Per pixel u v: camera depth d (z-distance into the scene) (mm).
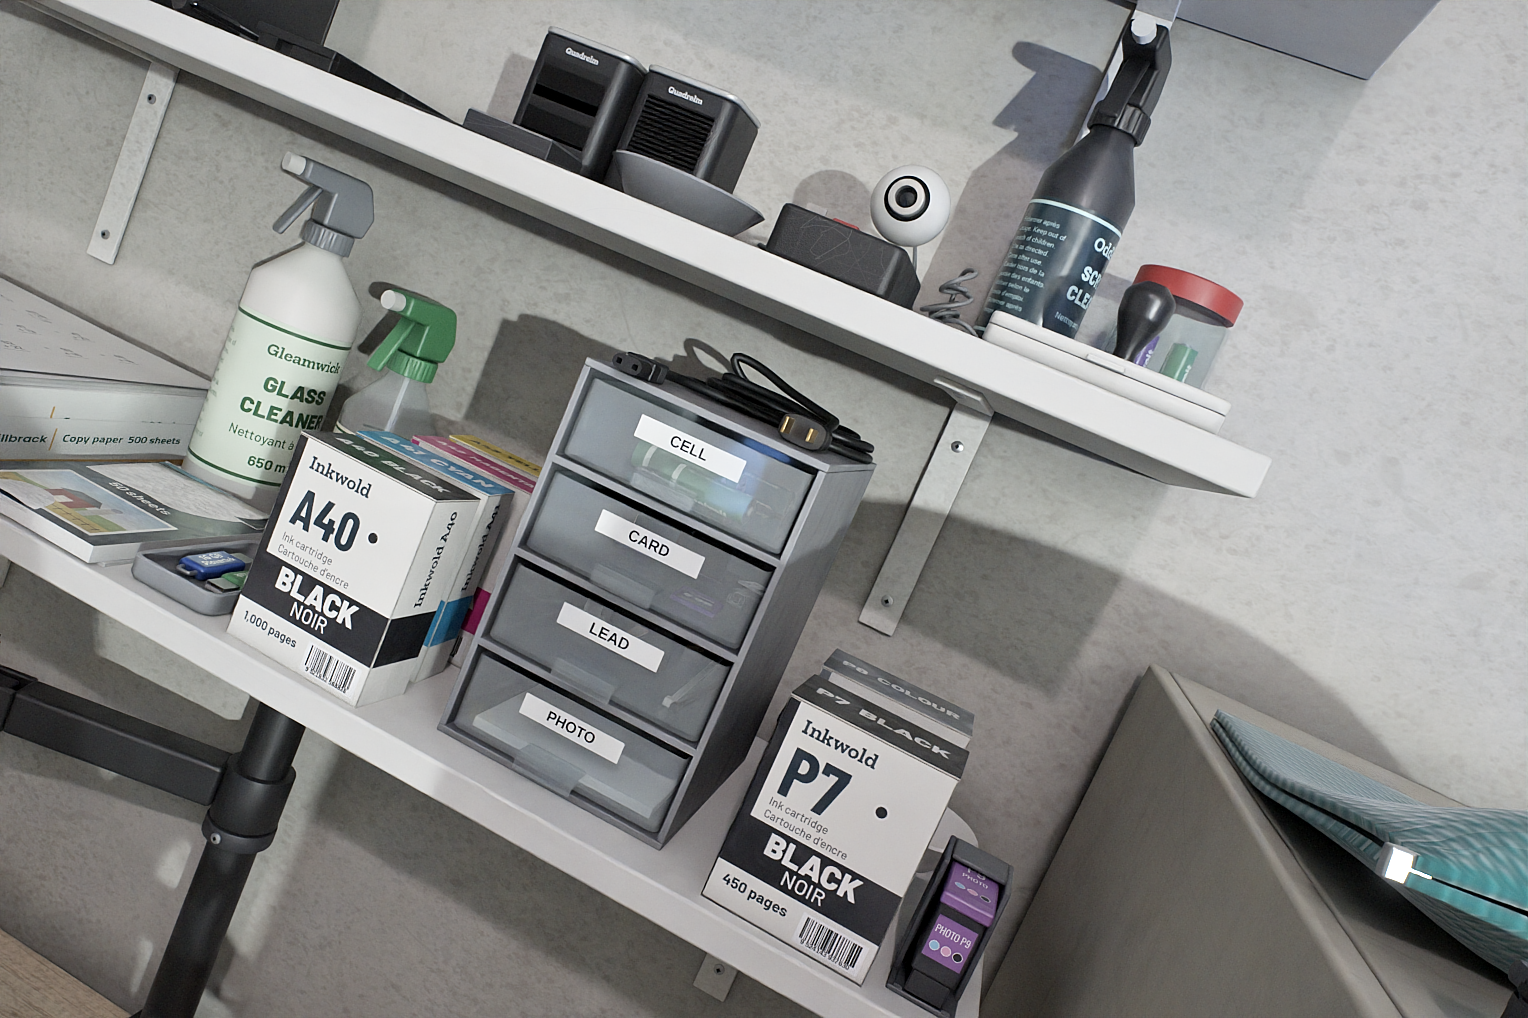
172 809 895
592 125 650
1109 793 630
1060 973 551
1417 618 672
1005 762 734
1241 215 688
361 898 855
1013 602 729
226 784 785
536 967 821
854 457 628
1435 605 669
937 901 523
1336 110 674
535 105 659
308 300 747
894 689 596
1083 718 721
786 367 761
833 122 748
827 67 748
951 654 740
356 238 780
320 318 754
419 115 537
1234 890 368
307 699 562
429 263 824
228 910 809
